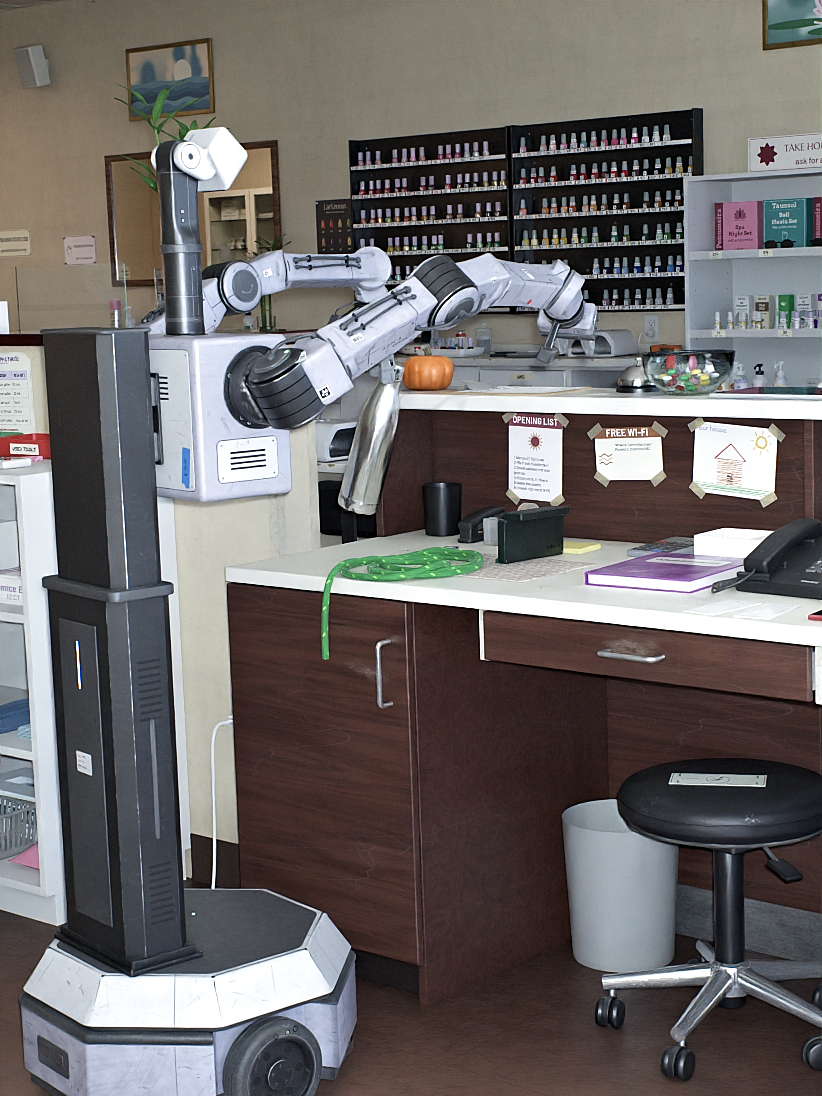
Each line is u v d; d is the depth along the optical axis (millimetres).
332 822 3490
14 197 10713
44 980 3043
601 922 3558
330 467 5425
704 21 7810
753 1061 3158
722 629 2907
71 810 3041
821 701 2837
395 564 3506
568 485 3789
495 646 3199
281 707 3536
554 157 8355
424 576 3357
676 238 7959
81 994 2958
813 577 3064
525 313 8558
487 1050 3237
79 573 2968
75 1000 2962
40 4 10363
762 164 7409
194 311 3004
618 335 7934
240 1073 2917
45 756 3870
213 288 3348
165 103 9842
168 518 4082
